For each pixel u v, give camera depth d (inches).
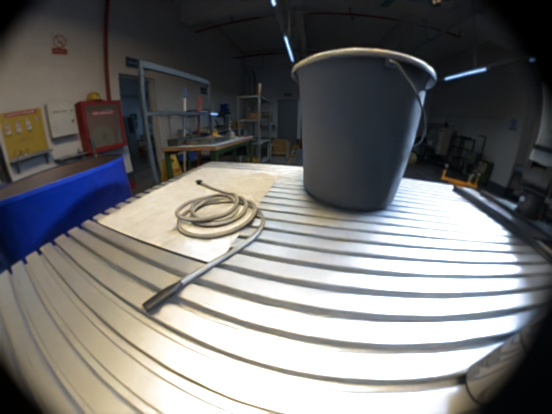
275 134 324.08
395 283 6.24
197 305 5.86
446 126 174.51
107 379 3.00
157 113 45.44
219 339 4.67
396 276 6.93
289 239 9.67
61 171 22.91
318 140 11.96
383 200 11.67
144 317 5.42
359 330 4.68
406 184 18.63
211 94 198.81
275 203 14.16
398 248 8.32
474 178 126.91
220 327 5.07
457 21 52.06
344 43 205.83
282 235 10.03
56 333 3.37
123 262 7.48
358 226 10.62
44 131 50.88
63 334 3.55
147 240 9.30
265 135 329.81
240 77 272.09
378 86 7.98
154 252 8.41
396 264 7.26
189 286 6.62
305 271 7.45
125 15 69.46
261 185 17.79
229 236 9.94
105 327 4.63
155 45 103.15
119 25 69.36
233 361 4.35
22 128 39.97
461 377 2.32
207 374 3.61
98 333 4.01
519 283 3.80
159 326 5.20
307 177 14.64
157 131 133.91
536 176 5.64
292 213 12.71
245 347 4.46
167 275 7.06
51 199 11.23
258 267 7.76
